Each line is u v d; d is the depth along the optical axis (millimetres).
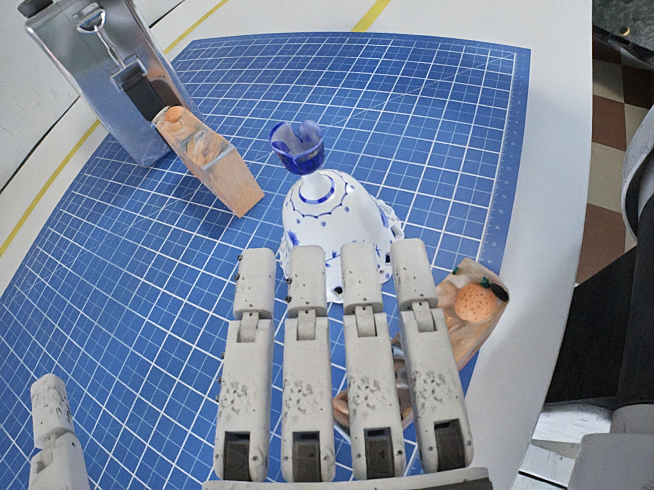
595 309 211
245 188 264
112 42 237
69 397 234
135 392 225
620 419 125
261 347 117
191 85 407
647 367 120
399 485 79
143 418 214
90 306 274
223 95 375
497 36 332
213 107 368
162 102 298
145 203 318
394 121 294
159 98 294
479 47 323
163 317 251
